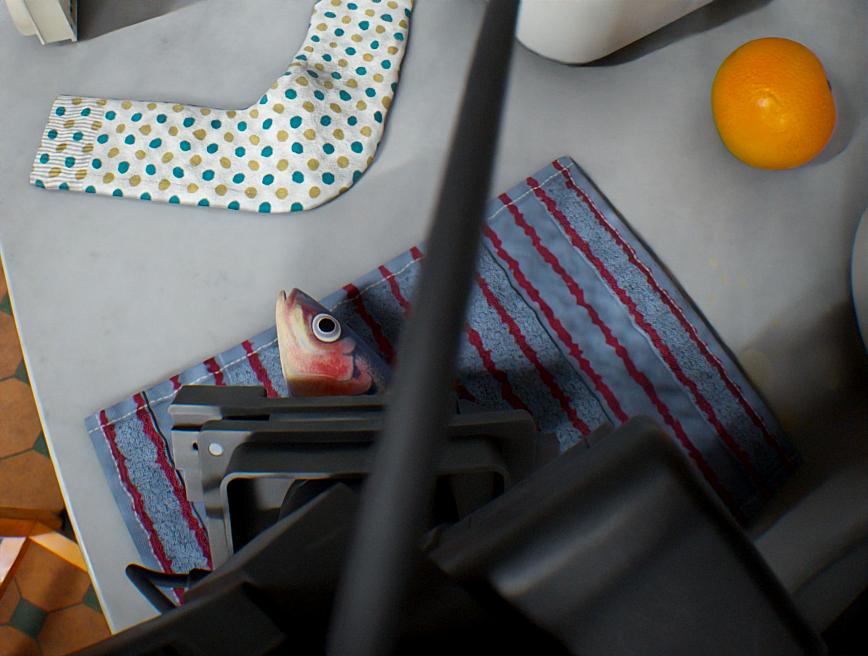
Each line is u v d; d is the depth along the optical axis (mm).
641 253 303
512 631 73
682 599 68
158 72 395
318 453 180
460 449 175
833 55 376
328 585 76
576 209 322
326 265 316
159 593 145
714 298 289
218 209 338
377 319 294
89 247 326
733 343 274
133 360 290
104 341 296
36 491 962
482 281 303
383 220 330
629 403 259
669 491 77
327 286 310
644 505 77
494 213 324
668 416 252
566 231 315
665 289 290
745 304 285
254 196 334
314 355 252
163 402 274
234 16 420
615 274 298
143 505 245
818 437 237
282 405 207
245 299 307
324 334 257
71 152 354
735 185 326
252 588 76
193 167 345
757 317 280
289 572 78
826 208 311
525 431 181
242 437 190
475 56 67
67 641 801
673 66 379
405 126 364
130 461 257
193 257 322
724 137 320
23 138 369
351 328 292
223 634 65
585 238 312
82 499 249
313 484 174
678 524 74
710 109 358
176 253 323
